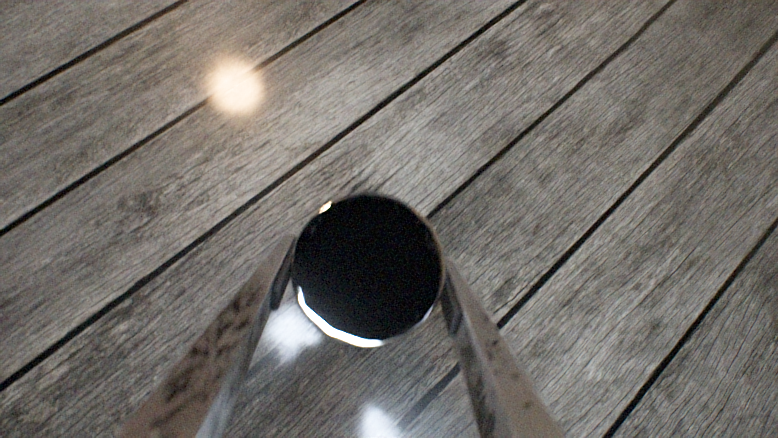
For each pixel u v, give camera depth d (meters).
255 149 0.279
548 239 0.284
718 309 0.283
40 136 0.266
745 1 0.367
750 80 0.342
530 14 0.336
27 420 0.222
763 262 0.297
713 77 0.339
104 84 0.280
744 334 0.280
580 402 0.256
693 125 0.323
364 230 0.116
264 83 0.293
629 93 0.325
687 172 0.311
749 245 0.299
